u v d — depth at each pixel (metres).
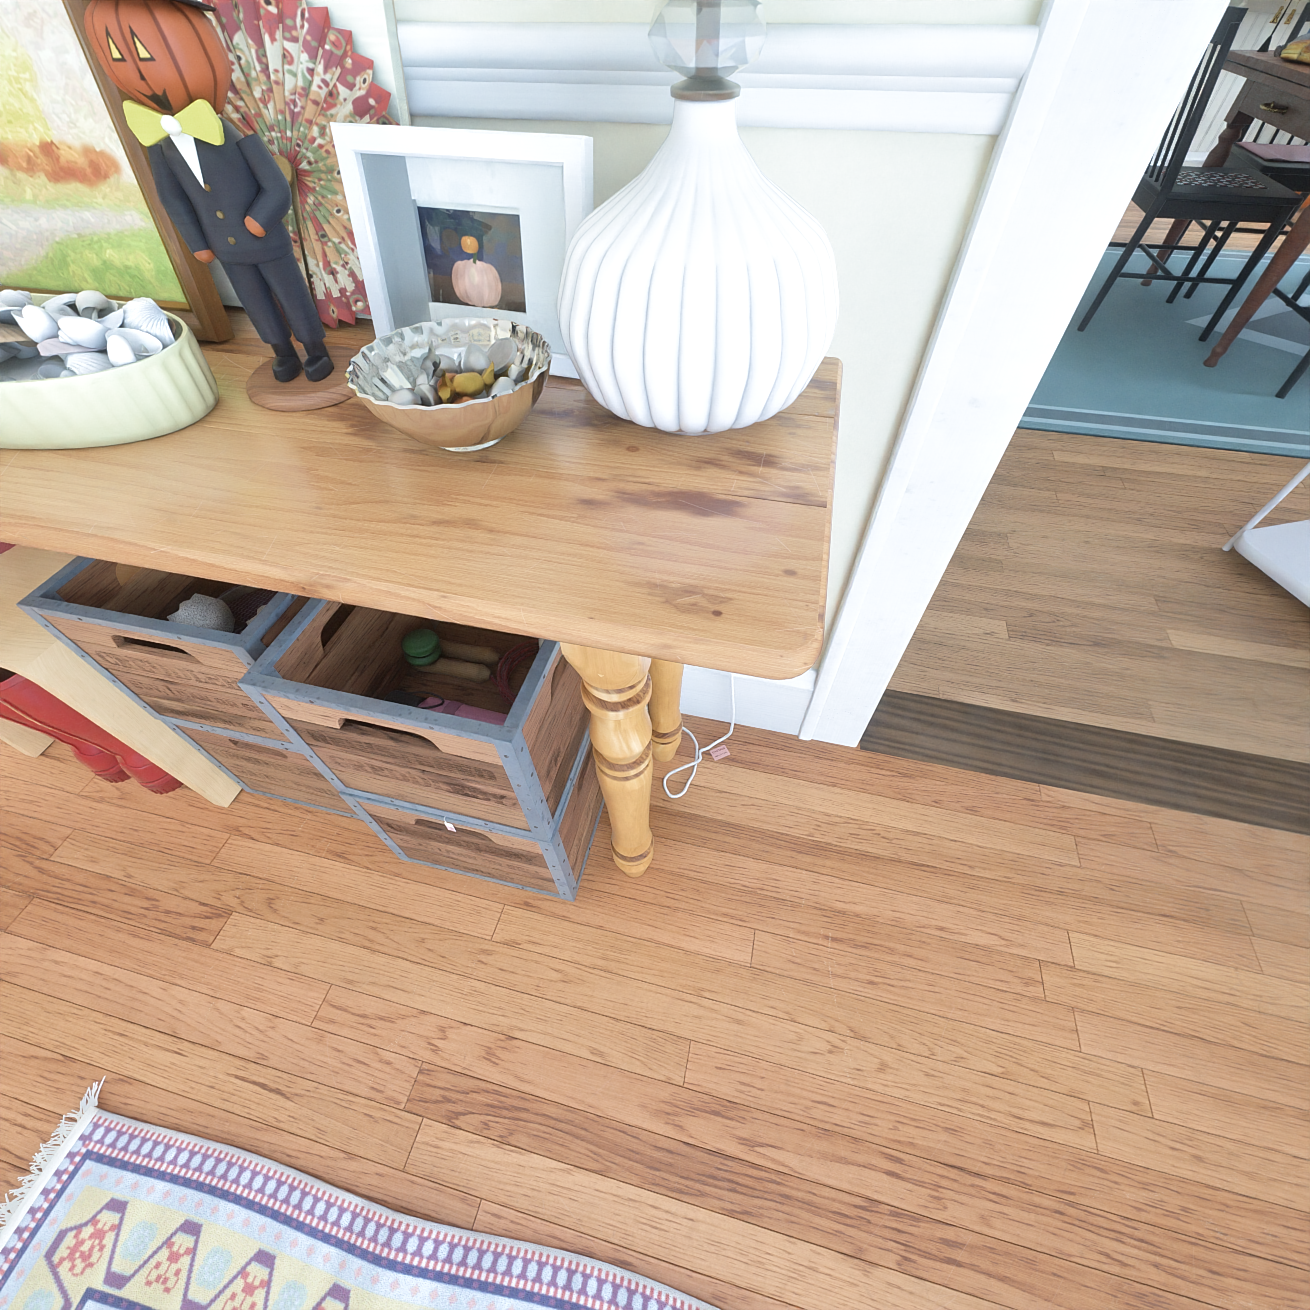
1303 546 1.415
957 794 1.091
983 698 1.228
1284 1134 0.776
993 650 1.311
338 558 0.386
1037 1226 0.723
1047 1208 0.733
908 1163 0.762
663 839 1.041
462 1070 0.830
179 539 0.400
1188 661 1.285
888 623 0.889
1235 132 2.242
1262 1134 0.777
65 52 0.479
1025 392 0.605
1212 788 1.088
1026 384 0.599
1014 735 1.165
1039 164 0.476
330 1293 0.684
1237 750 1.144
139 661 0.761
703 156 0.356
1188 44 0.413
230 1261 0.704
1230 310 2.476
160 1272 0.699
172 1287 0.691
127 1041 0.856
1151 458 1.788
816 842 1.035
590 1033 0.856
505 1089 0.816
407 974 0.908
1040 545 1.537
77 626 0.722
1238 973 0.898
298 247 0.582
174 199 0.429
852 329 0.615
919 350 0.616
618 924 0.952
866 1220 0.728
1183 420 1.916
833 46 0.448
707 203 0.358
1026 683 1.252
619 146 0.545
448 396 0.429
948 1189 0.746
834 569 0.860
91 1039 0.858
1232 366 2.153
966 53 0.435
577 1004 0.880
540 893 0.982
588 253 0.380
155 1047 0.851
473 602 0.360
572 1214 0.734
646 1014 0.871
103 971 0.915
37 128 0.520
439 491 0.433
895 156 0.506
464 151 0.456
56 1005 0.886
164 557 0.398
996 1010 0.870
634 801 0.743
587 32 0.475
